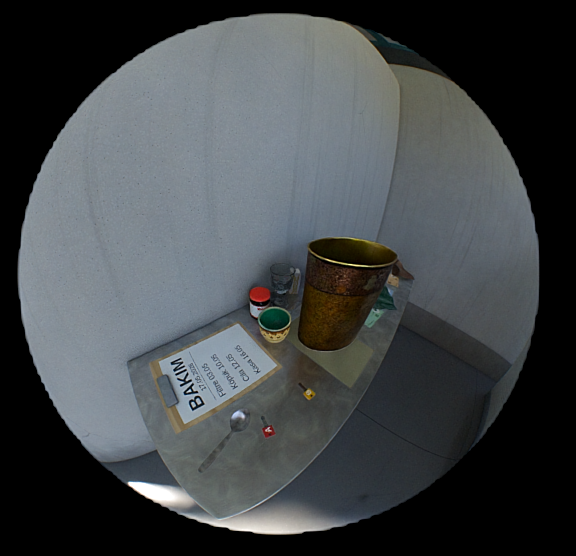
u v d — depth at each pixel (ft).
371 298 1.278
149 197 0.946
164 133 0.800
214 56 0.609
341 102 1.700
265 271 2.153
